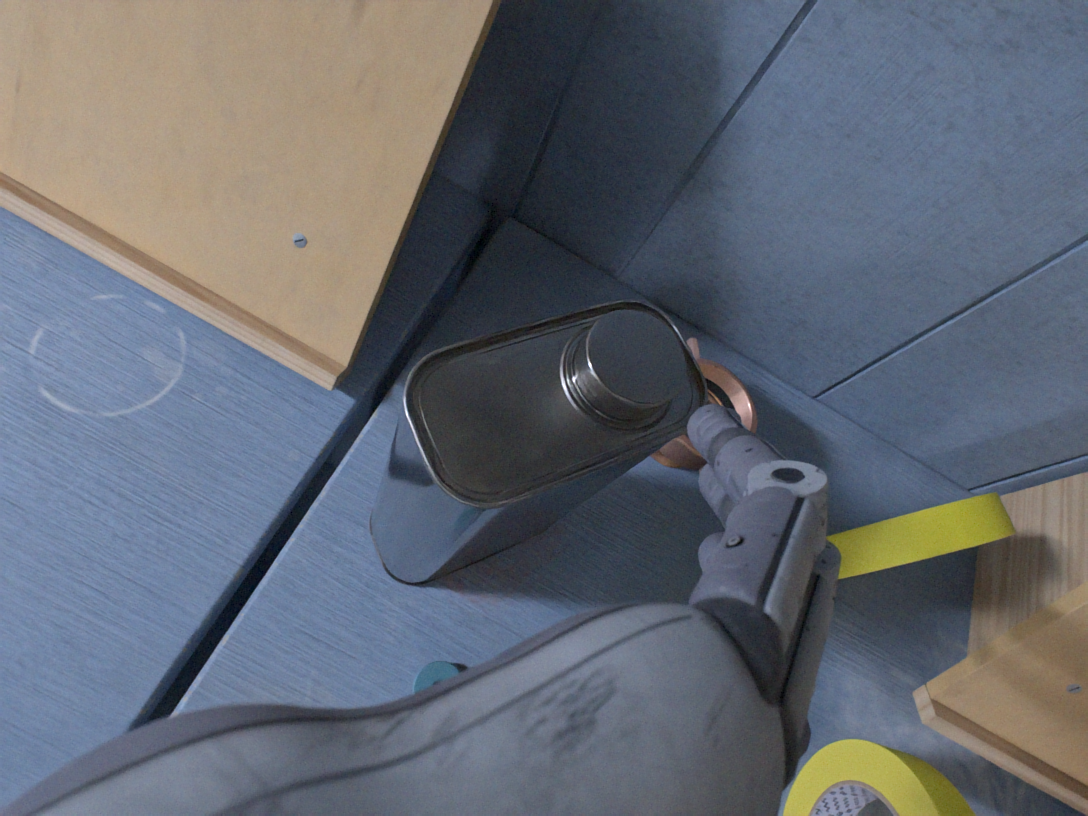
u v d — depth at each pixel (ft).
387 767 0.253
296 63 1.003
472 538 0.849
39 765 0.954
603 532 1.356
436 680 1.130
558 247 1.607
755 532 0.411
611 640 0.307
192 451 1.179
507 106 1.351
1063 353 1.269
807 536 0.422
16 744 0.955
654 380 0.729
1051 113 0.958
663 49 1.121
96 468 1.123
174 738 0.246
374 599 1.175
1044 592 1.410
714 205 1.333
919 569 1.561
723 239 1.393
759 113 1.140
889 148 1.095
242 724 0.253
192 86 1.055
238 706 0.268
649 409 0.724
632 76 1.184
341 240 1.135
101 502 1.105
